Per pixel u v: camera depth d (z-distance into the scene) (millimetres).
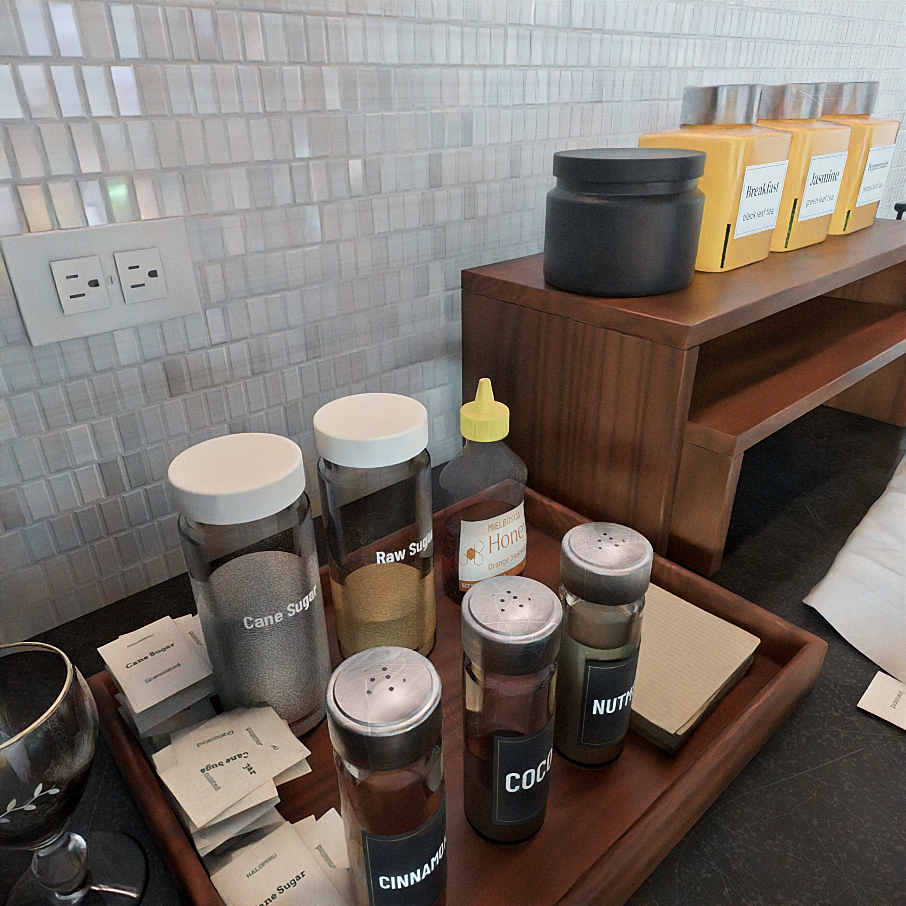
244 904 312
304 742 415
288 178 524
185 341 515
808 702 448
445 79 585
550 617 298
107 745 424
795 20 900
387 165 576
